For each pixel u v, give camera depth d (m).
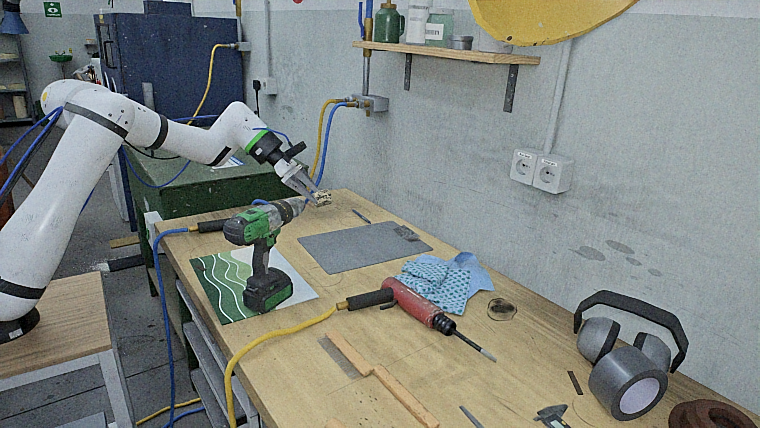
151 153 1.714
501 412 0.725
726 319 0.791
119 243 2.615
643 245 0.894
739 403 0.794
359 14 1.370
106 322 1.059
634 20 0.825
